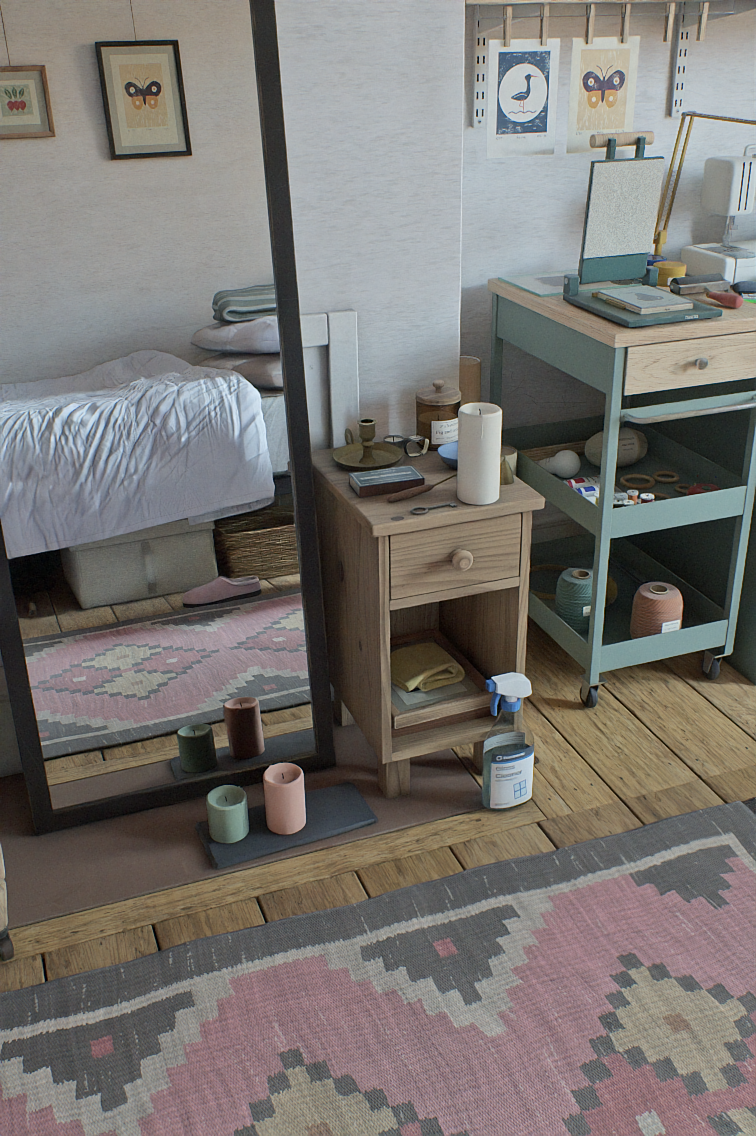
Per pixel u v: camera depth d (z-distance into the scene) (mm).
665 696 2322
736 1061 1505
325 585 2113
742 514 2184
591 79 2012
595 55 1996
